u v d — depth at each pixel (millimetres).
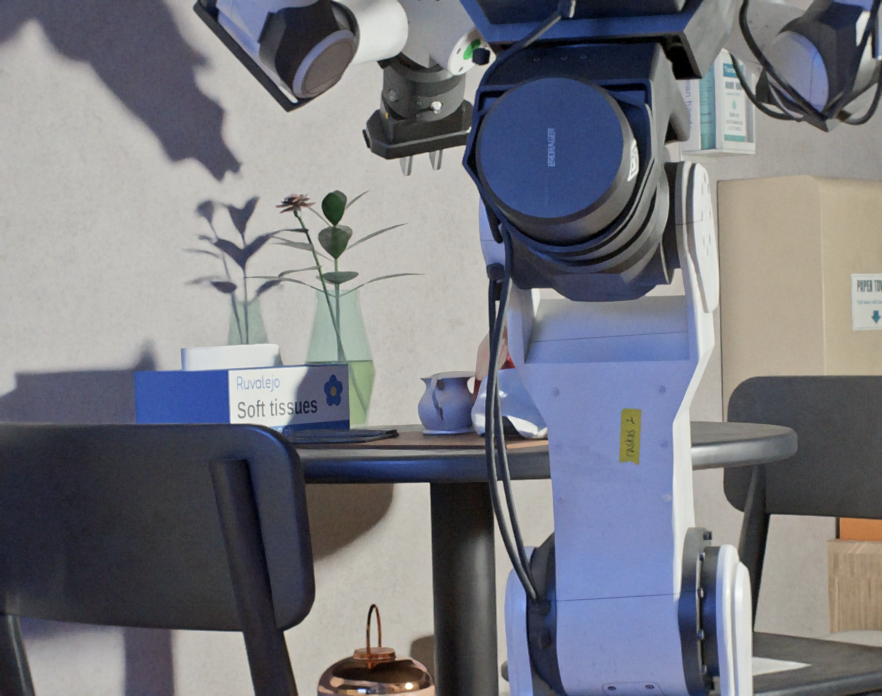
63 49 2588
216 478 1998
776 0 2154
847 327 3587
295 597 2015
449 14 2412
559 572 1978
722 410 3647
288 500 2004
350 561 2956
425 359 3077
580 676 1992
